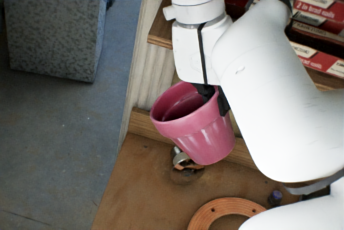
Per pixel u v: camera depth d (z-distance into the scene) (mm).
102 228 1062
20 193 2051
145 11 1020
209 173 1216
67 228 1985
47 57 2438
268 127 424
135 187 1148
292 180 438
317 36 799
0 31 2639
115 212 1095
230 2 859
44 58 2445
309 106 423
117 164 1183
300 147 411
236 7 819
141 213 1105
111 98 2509
